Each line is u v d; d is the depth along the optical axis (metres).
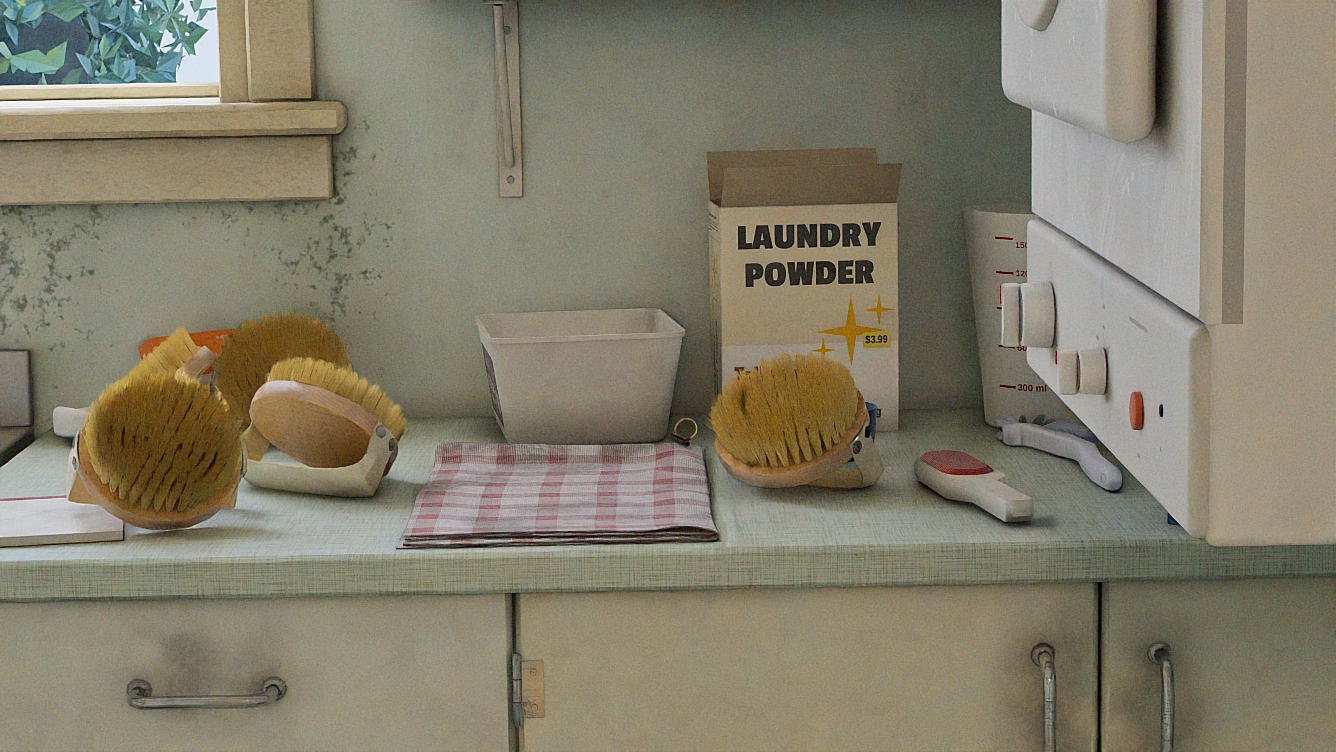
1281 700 1.945
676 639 1.936
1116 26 1.326
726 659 1.938
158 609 1.930
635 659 1.938
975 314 2.397
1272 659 1.940
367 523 2.019
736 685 1.941
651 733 1.946
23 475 2.237
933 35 2.442
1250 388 1.270
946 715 1.945
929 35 2.442
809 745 1.948
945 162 2.459
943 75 2.447
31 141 2.435
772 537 1.944
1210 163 1.254
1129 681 1.942
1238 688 1.943
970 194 2.463
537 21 2.438
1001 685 1.942
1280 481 1.276
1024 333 1.693
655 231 2.466
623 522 1.977
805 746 1.948
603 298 2.475
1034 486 2.114
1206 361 1.270
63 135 2.413
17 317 2.475
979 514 2.011
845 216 2.335
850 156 2.419
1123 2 1.323
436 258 2.469
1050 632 1.936
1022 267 2.321
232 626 1.932
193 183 2.442
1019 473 2.168
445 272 2.471
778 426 2.083
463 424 2.446
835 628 1.935
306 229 2.464
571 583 1.914
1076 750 1.949
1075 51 1.415
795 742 1.947
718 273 2.342
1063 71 1.457
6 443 2.391
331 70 2.443
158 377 2.035
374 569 1.911
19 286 2.471
